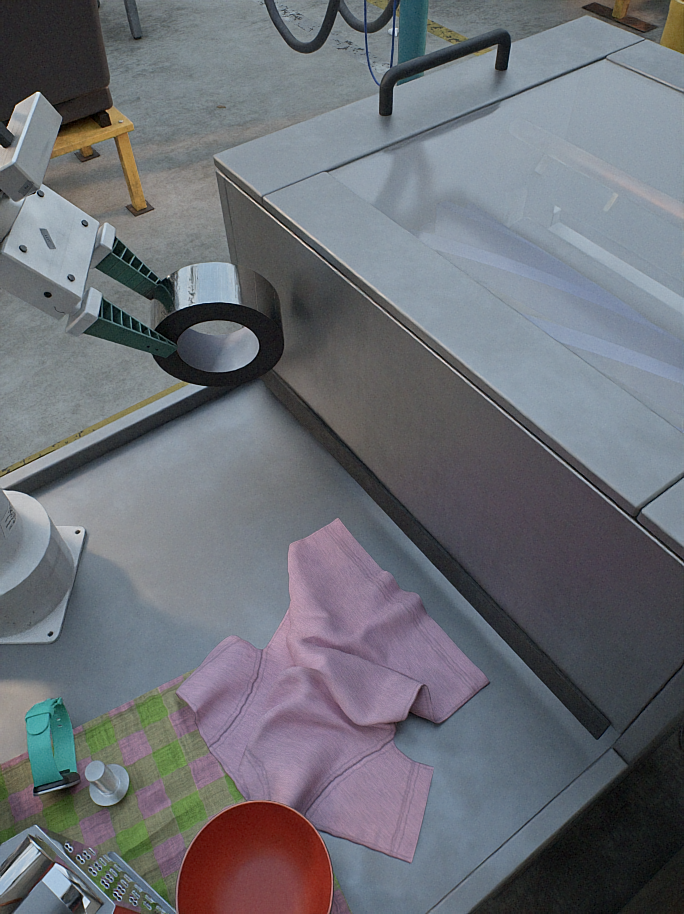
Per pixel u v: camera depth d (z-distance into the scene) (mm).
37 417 2031
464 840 572
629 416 470
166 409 844
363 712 610
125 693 654
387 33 3578
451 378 528
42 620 693
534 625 605
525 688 647
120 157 2506
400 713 601
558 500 490
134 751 621
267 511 774
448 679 652
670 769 1408
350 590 710
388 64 3361
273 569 729
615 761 586
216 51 3499
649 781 1395
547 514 509
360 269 574
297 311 699
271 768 592
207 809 590
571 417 471
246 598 710
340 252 588
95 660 674
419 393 578
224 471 809
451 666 659
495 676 655
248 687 647
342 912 543
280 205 633
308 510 773
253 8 3818
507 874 538
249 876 550
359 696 618
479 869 540
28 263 556
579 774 601
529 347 513
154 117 3103
